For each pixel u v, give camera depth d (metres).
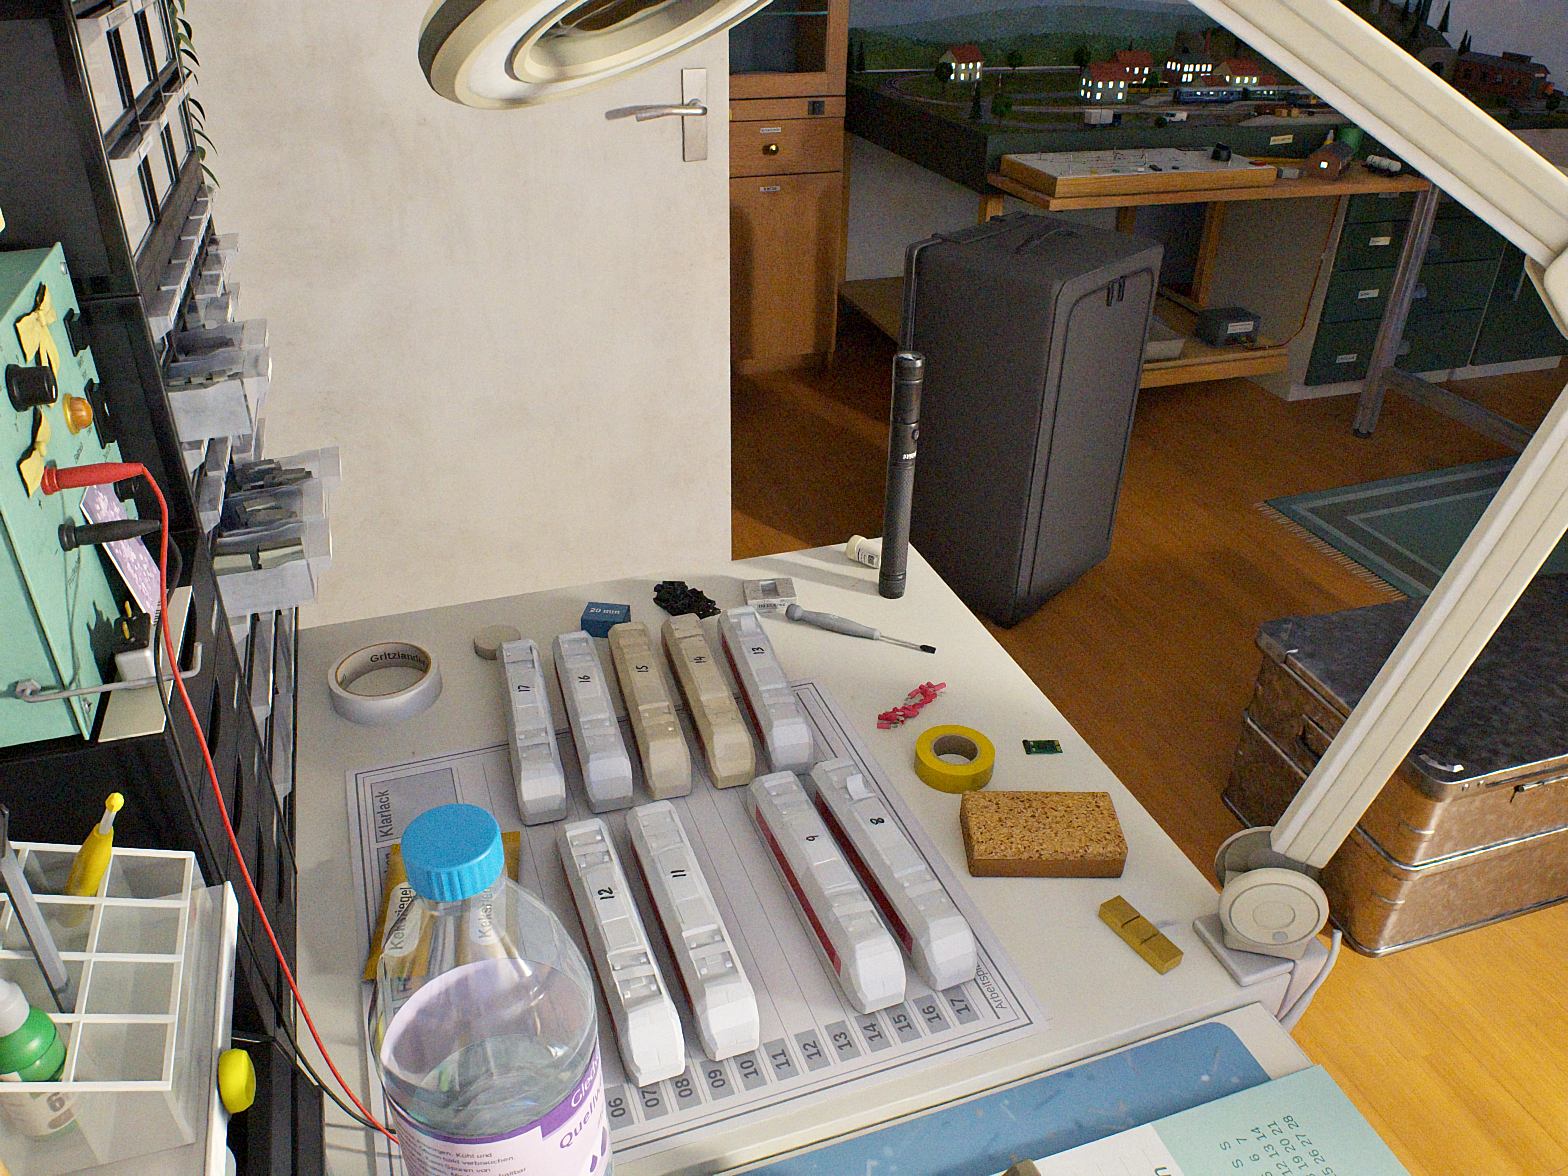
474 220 1.906
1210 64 3.557
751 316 3.509
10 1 0.518
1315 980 0.745
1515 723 1.616
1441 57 3.789
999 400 2.196
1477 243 3.416
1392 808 1.600
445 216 1.886
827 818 0.855
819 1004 0.724
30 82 0.537
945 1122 0.667
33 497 0.469
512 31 0.503
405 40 1.736
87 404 0.539
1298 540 2.796
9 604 0.454
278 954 0.556
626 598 1.132
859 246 3.933
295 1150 0.563
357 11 1.693
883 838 0.796
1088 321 2.142
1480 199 0.505
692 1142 0.642
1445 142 0.495
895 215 3.918
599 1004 0.721
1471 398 3.625
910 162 3.840
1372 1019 1.599
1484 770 1.528
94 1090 0.386
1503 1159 1.411
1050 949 0.766
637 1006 0.673
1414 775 1.534
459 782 0.897
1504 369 3.814
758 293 3.479
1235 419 3.431
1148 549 2.745
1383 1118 1.464
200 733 0.488
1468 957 1.693
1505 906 1.741
